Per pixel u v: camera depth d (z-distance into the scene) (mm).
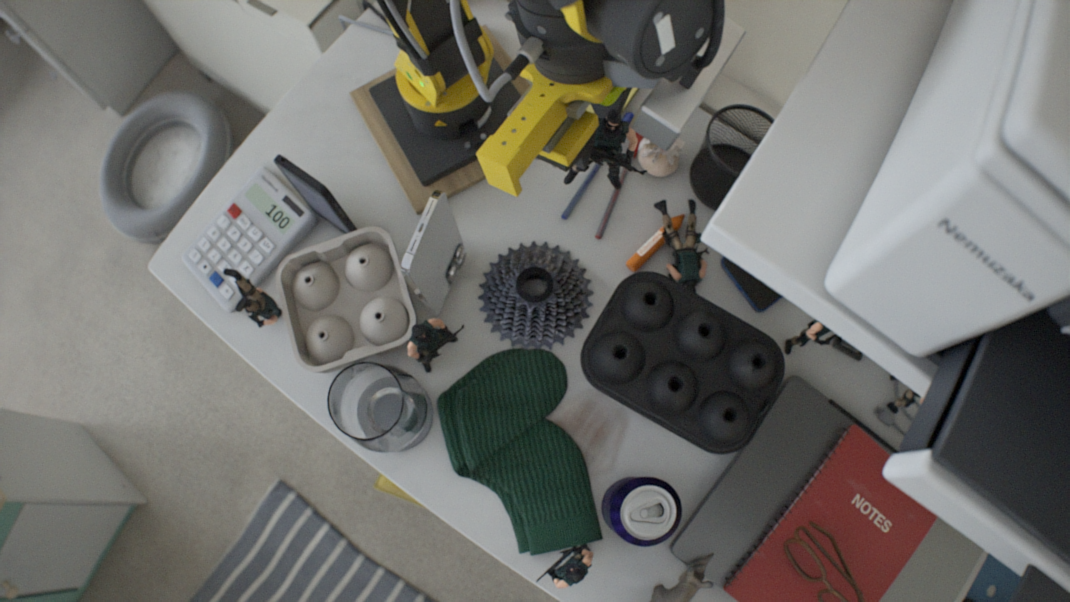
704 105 770
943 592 578
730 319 643
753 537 608
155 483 1374
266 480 1374
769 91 668
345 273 681
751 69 657
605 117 463
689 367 633
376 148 750
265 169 727
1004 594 875
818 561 549
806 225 290
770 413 640
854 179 295
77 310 1493
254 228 709
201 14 1130
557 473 643
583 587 620
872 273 237
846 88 308
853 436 618
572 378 676
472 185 734
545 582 623
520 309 667
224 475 1378
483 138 713
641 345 636
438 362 684
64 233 1554
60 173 1607
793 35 572
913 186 205
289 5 860
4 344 1476
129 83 1594
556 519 631
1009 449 205
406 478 654
